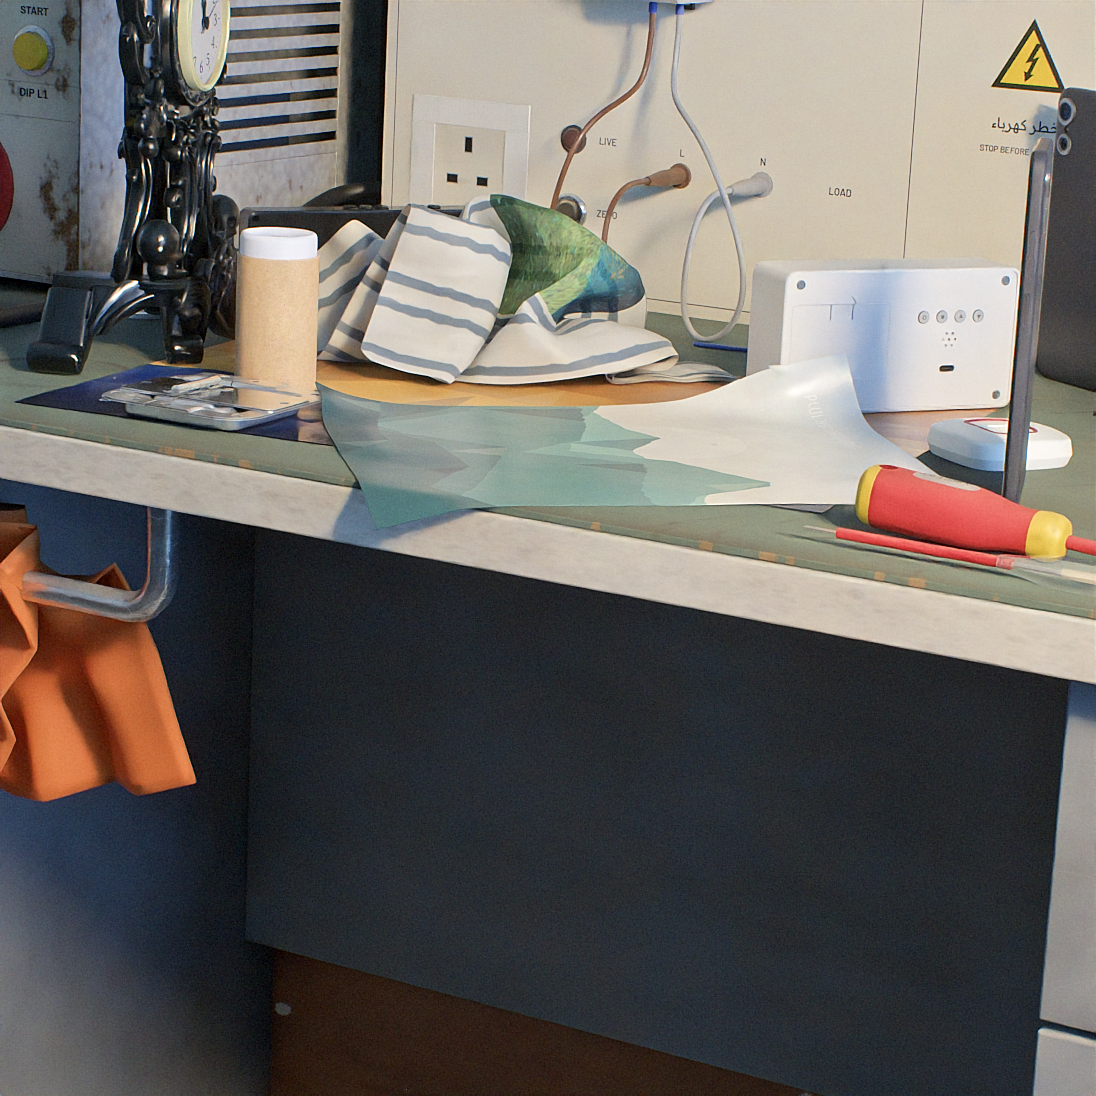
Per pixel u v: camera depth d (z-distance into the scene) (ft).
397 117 6.402
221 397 4.893
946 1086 6.651
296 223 5.880
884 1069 6.721
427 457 4.682
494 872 7.150
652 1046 7.017
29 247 6.011
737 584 4.226
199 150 5.433
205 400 4.867
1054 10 5.642
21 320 5.667
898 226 5.877
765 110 5.974
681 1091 7.172
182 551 7.076
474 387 5.275
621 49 6.108
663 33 6.055
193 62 5.265
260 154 6.422
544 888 7.087
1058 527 4.195
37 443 4.811
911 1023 6.666
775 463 4.762
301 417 4.948
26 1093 6.887
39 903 6.817
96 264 6.001
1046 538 4.195
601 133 6.165
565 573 4.364
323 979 7.648
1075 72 5.644
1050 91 5.675
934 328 5.224
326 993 7.651
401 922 7.313
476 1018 7.432
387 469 4.598
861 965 6.703
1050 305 5.618
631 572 4.308
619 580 4.321
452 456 4.697
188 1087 7.453
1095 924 4.127
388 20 6.371
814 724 6.653
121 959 7.124
